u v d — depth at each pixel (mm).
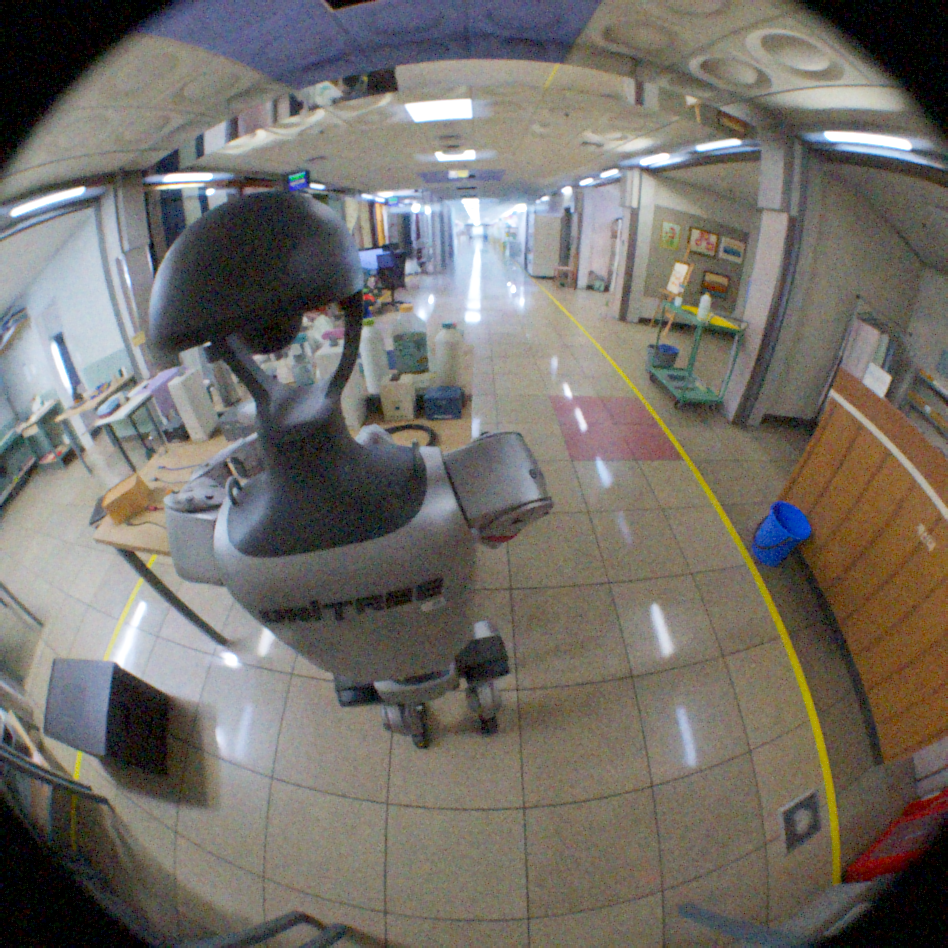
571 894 483
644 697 1016
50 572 1119
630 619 1272
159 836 350
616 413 2524
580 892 485
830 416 1116
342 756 859
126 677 665
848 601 950
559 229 7275
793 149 877
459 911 448
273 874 439
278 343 149
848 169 694
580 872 547
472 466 253
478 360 3320
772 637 1101
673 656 1125
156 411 2179
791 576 1325
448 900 481
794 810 486
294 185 3156
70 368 2852
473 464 254
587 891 485
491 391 2780
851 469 1002
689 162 2340
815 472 1251
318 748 867
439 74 1027
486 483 251
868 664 723
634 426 2385
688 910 301
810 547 1268
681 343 4144
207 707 886
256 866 442
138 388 1626
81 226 868
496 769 859
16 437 1809
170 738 725
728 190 2856
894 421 712
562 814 723
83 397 1722
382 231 7975
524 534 1638
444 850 632
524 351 3526
